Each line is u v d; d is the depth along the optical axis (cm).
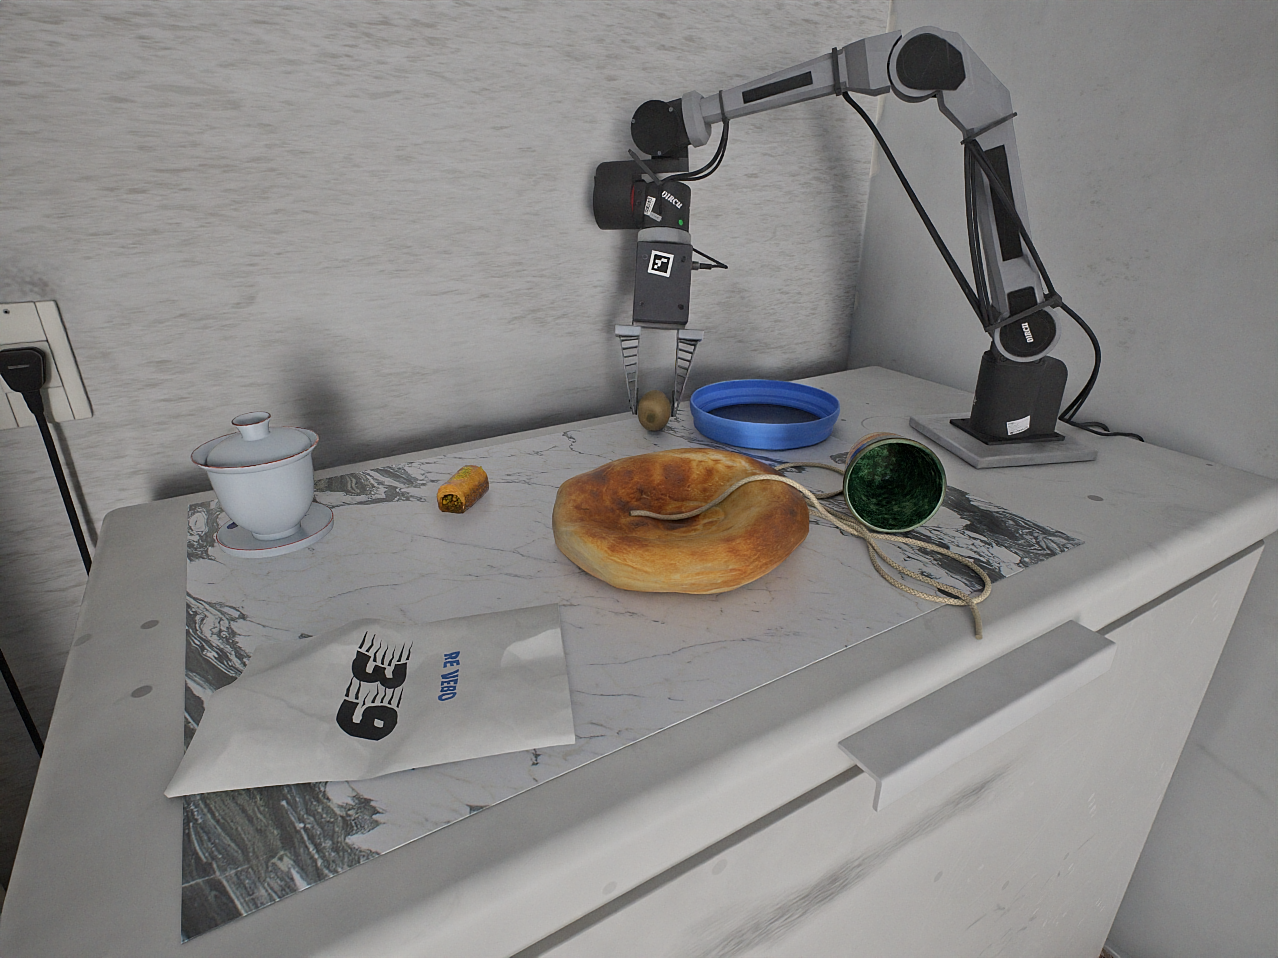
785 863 43.9
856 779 44.8
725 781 37.2
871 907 52.9
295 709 39.3
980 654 47.2
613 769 37.0
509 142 83.3
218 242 72.1
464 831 33.6
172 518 63.9
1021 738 56.6
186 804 34.9
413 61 75.4
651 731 39.4
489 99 80.6
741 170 100.9
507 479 71.5
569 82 84.5
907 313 112.6
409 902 30.3
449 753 37.2
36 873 31.6
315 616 49.6
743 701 41.7
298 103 71.5
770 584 53.3
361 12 71.6
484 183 83.5
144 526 62.5
